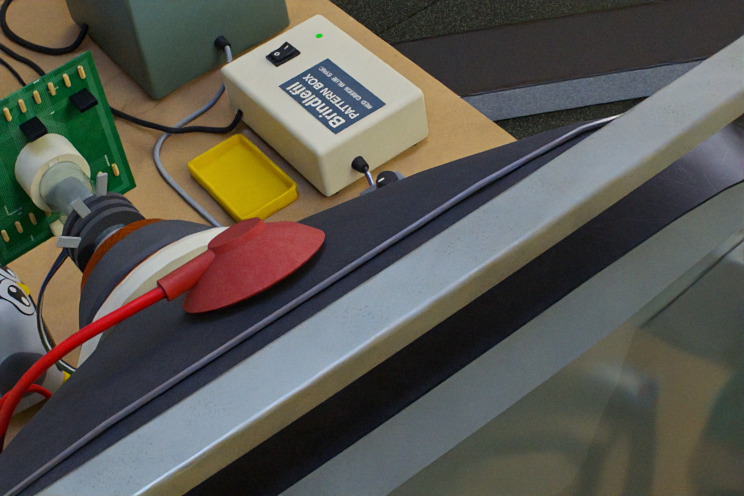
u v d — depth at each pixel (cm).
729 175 47.2
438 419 41.5
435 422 41.4
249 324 45.9
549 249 45.0
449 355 42.5
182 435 37.6
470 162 51.8
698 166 47.5
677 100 44.5
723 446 54.8
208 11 113.7
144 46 111.5
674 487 52.9
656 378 46.8
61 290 102.3
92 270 65.2
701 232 45.7
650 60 222.9
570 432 44.7
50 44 125.0
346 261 47.3
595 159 43.0
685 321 46.4
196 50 115.3
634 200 46.3
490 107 225.1
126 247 64.1
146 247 63.0
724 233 46.1
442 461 41.2
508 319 43.2
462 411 41.7
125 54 115.8
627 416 46.6
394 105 103.6
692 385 49.1
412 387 41.8
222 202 104.9
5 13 129.4
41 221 79.0
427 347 42.9
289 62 108.9
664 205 46.0
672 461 51.2
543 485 45.3
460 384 42.0
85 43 124.2
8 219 77.3
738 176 47.3
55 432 44.6
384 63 107.3
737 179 47.1
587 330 43.3
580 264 44.4
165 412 38.2
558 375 42.8
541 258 44.8
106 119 77.9
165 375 44.8
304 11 122.8
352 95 104.9
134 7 108.5
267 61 109.4
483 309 43.6
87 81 75.5
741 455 57.4
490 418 41.7
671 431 49.7
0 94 120.7
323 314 40.0
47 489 36.8
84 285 65.4
